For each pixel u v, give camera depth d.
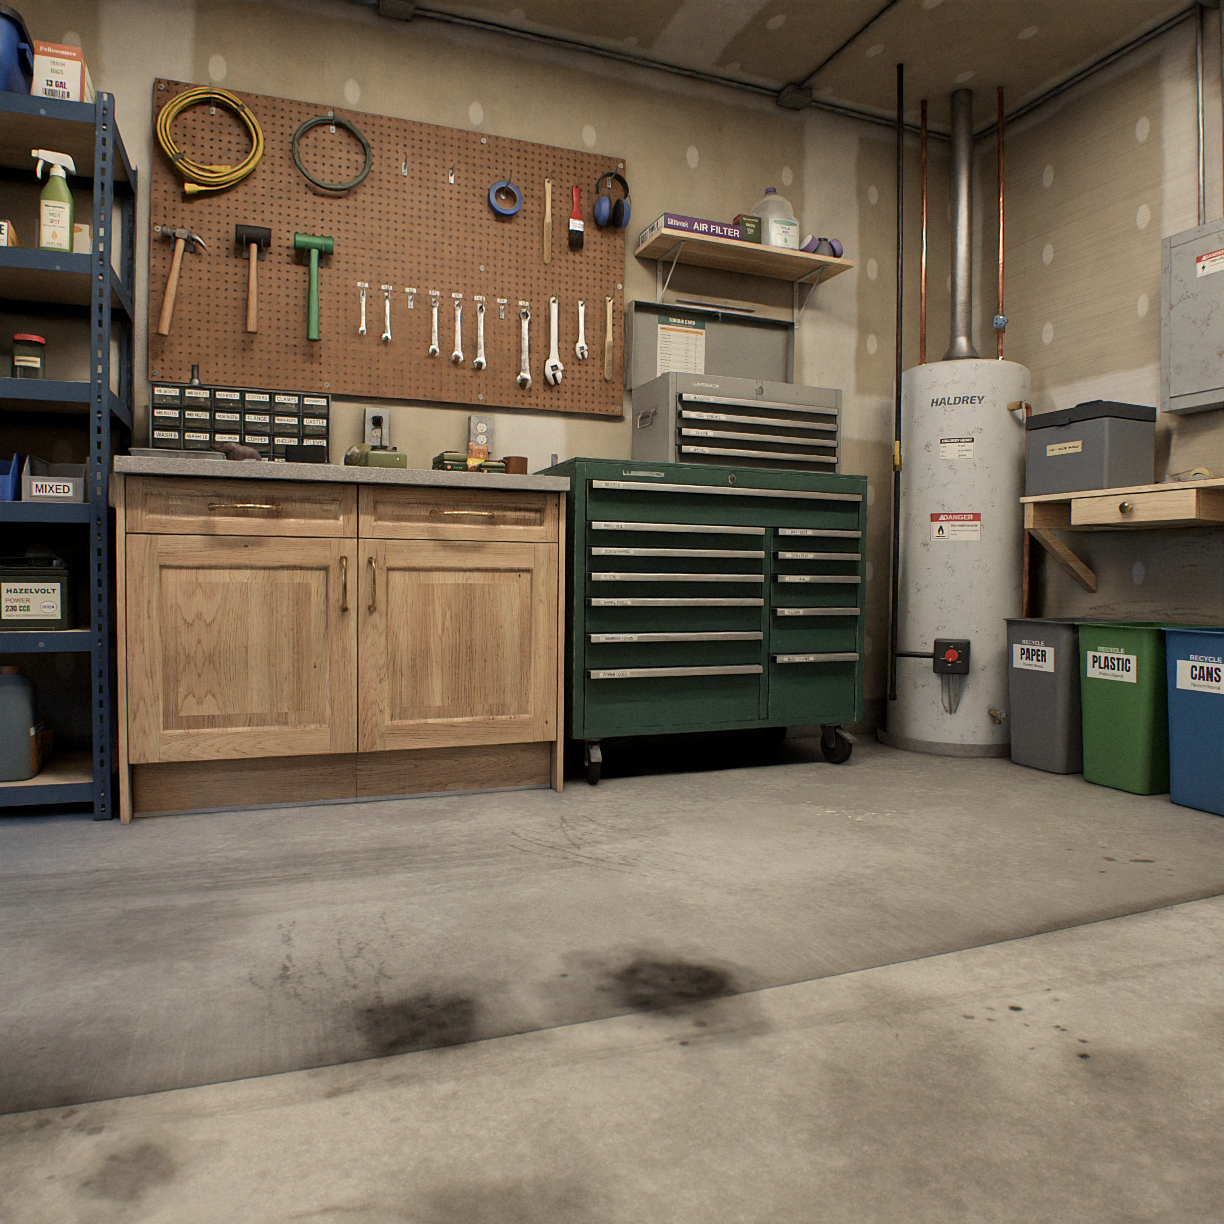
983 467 3.085
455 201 2.877
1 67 2.106
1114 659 2.604
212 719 2.216
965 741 3.124
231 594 2.219
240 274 2.650
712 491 2.706
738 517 2.776
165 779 2.235
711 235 2.994
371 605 2.313
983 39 2.927
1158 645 2.501
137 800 2.213
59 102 2.078
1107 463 2.709
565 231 3.017
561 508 2.526
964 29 2.876
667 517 2.687
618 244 3.089
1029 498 2.971
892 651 3.171
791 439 2.923
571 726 2.613
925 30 2.890
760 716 2.833
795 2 2.765
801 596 2.870
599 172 3.053
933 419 3.145
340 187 2.706
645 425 2.904
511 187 2.907
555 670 2.538
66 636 2.135
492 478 2.410
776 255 3.103
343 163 2.744
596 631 2.617
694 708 2.744
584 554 2.595
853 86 3.253
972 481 3.091
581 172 3.029
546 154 2.982
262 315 2.678
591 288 3.059
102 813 2.174
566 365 3.037
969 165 3.257
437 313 2.871
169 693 2.179
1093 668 2.676
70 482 2.153
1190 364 2.657
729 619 2.777
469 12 2.838
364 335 2.790
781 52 3.046
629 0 2.772
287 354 2.709
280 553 2.257
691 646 2.733
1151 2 2.682
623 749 3.191
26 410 2.439
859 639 2.959
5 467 2.290
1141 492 2.582
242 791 2.304
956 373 3.095
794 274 3.298
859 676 2.964
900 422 3.140
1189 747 2.389
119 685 2.132
